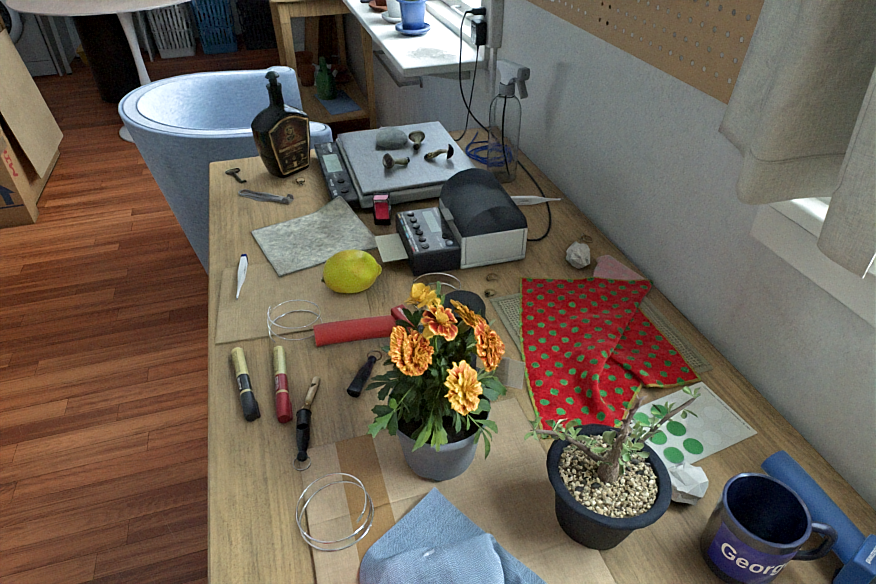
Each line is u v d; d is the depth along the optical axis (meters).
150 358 1.914
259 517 0.666
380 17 1.933
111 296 2.173
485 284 1.010
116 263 2.342
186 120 2.063
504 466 0.715
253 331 0.911
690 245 0.920
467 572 0.583
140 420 1.710
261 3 4.479
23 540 1.416
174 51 4.504
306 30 4.164
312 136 1.721
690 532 0.649
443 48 1.647
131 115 1.742
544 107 1.310
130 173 2.970
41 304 2.137
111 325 2.044
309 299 0.973
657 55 0.866
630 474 0.618
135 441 1.651
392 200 1.205
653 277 1.032
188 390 1.803
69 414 1.728
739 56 0.719
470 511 0.667
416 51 1.623
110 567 1.364
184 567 1.364
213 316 0.945
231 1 4.902
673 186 0.932
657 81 0.921
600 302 0.953
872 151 0.465
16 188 2.474
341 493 0.686
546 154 1.345
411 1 1.677
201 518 1.463
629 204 1.061
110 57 3.571
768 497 0.607
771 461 0.674
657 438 0.749
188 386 1.816
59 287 2.218
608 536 0.600
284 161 1.299
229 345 0.891
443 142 1.367
